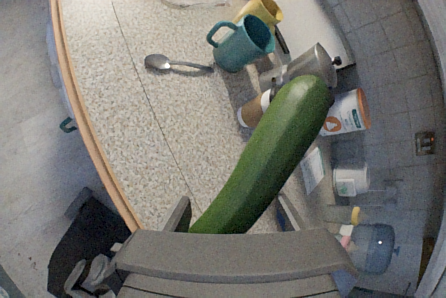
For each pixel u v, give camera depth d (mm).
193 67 311
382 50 382
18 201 640
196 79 312
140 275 56
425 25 215
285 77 348
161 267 58
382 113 463
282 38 418
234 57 305
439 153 311
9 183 620
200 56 323
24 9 644
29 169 710
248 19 286
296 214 102
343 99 450
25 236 623
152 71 269
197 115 305
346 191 511
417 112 355
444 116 271
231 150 335
